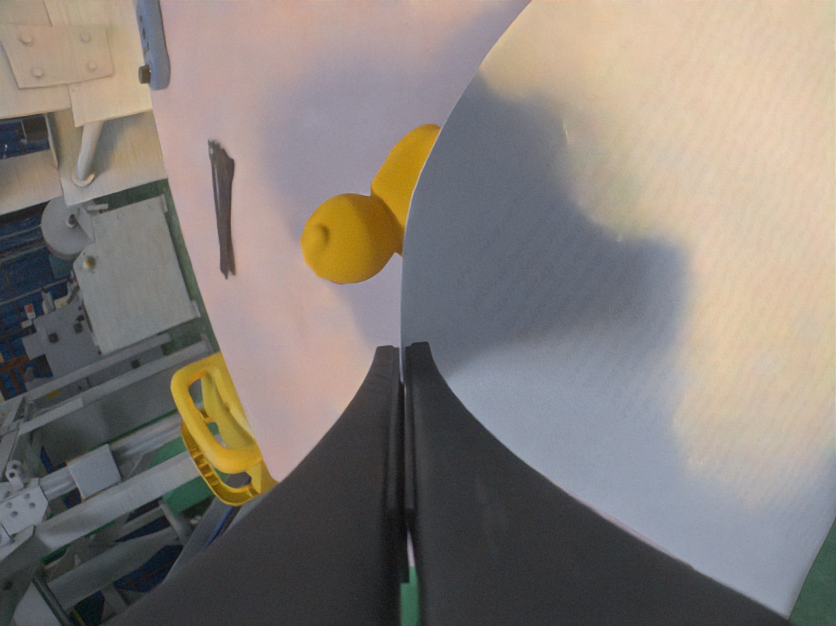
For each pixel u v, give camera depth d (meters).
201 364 1.041
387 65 0.262
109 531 3.070
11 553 1.064
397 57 0.254
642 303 0.118
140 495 1.389
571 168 0.110
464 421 0.068
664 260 0.119
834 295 0.120
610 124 0.113
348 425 0.070
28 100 0.634
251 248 0.477
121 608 2.883
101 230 2.952
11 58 0.609
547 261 0.112
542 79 0.105
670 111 0.118
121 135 1.427
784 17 0.122
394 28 0.247
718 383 0.121
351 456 0.063
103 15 0.702
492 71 0.096
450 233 0.096
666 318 0.119
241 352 0.612
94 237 2.928
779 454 0.122
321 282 0.397
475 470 0.058
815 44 0.121
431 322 0.104
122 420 3.147
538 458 0.117
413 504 0.054
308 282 0.413
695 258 0.120
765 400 0.122
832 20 0.121
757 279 0.121
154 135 1.510
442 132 0.087
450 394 0.076
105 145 1.390
